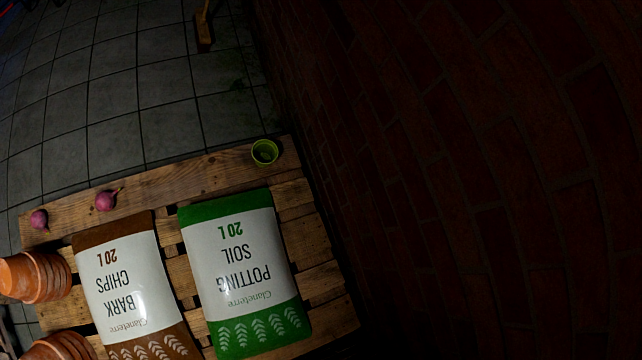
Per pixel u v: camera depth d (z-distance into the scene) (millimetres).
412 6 394
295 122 1137
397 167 578
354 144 722
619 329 149
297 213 988
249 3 1343
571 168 235
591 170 209
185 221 814
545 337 283
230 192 1064
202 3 1473
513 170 318
